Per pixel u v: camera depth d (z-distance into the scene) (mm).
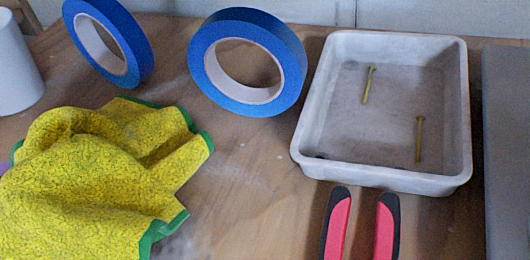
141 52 461
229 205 376
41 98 526
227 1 609
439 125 412
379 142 405
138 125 421
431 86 454
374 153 396
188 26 611
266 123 447
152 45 585
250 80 503
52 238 321
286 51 382
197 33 396
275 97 427
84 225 311
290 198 374
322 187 379
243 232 355
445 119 416
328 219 335
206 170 409
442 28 536
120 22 441
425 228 338
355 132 418
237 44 562
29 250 329
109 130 394
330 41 480
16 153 416
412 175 334
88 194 345
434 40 465
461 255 319
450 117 413
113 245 308
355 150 401
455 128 388
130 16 449
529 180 310
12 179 325
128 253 308
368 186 368
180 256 346
